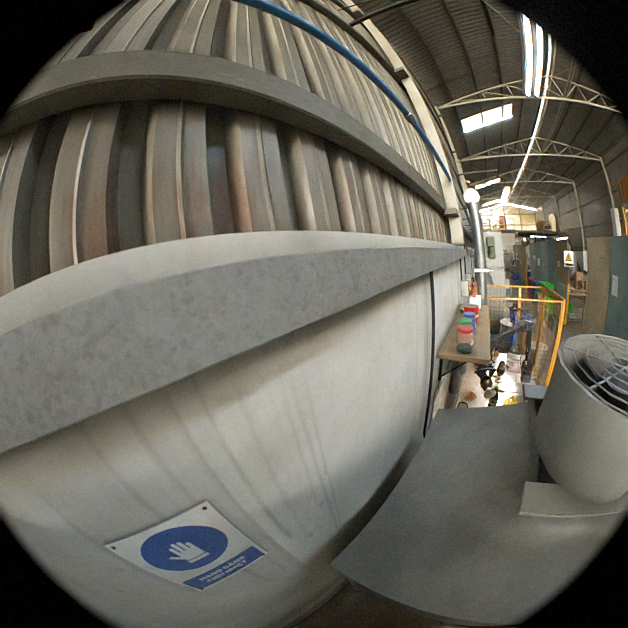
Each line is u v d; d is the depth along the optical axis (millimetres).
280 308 153
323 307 185
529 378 1055
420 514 235
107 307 73
